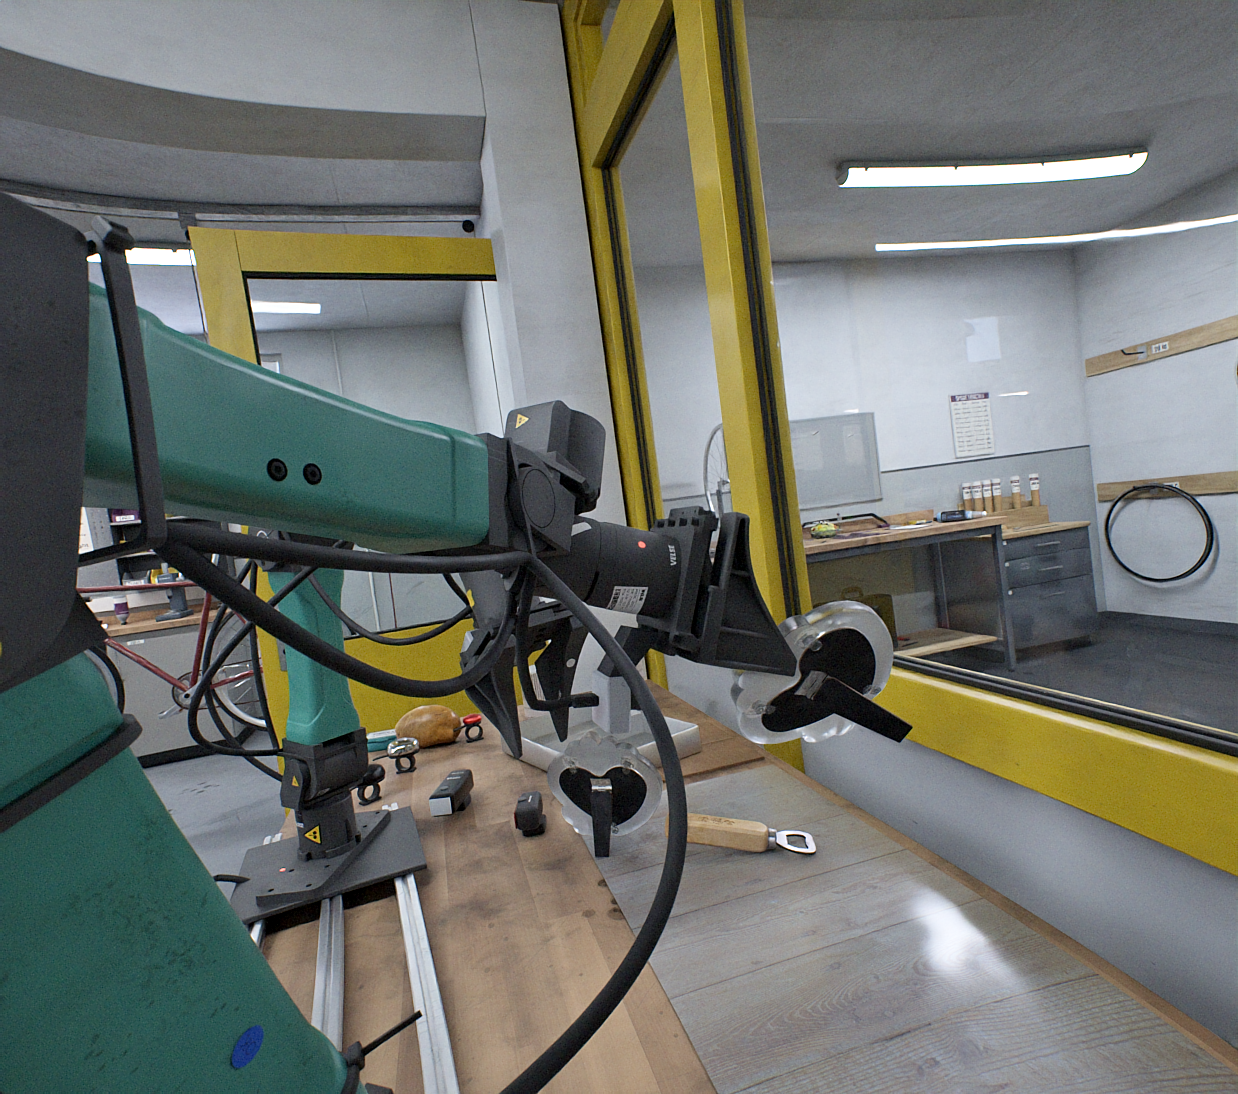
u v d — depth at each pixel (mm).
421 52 1744
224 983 224
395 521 307
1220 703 3307
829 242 4149
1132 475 4780
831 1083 468
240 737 4782
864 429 4526
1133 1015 512
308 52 1678
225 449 238
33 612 171
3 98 1675
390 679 273
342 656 249
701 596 465
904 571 4633
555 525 392
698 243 3883
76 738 188
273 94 1658
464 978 623
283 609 803
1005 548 4280
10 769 177
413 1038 560
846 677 540
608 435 1878
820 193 3456
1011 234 4472
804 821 830
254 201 3349
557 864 806
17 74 1607
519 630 423
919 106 2801
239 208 3359
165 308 4544
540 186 1824
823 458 4449
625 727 456
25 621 169
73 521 179
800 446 4404
